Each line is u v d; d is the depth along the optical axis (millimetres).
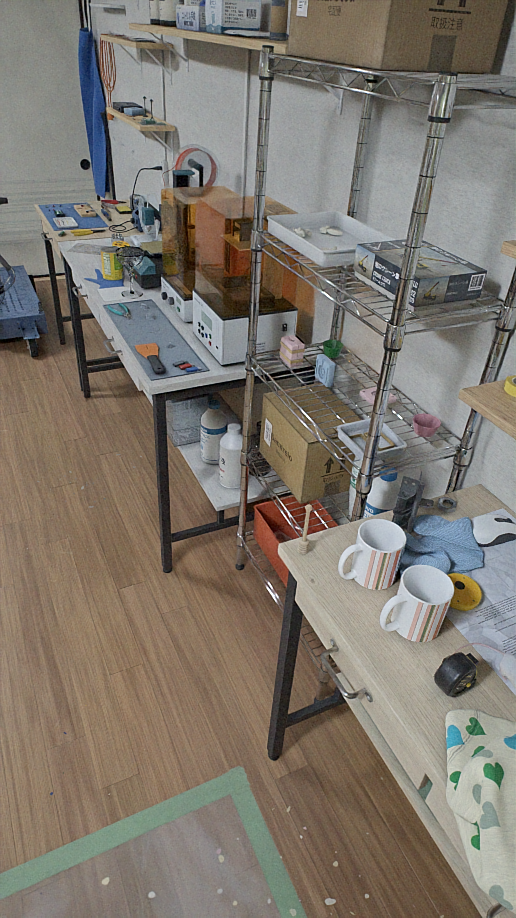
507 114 1059
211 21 1658
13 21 3333
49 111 3640
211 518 2283
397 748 912
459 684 866
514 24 1010
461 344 1282
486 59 1011
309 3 1072
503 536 1146
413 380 1453
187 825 1418
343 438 1280
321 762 1556
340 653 1023
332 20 1027
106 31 3114
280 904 1301
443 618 948
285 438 1603
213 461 2146
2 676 1703
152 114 2744
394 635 974
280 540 1958
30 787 1466
